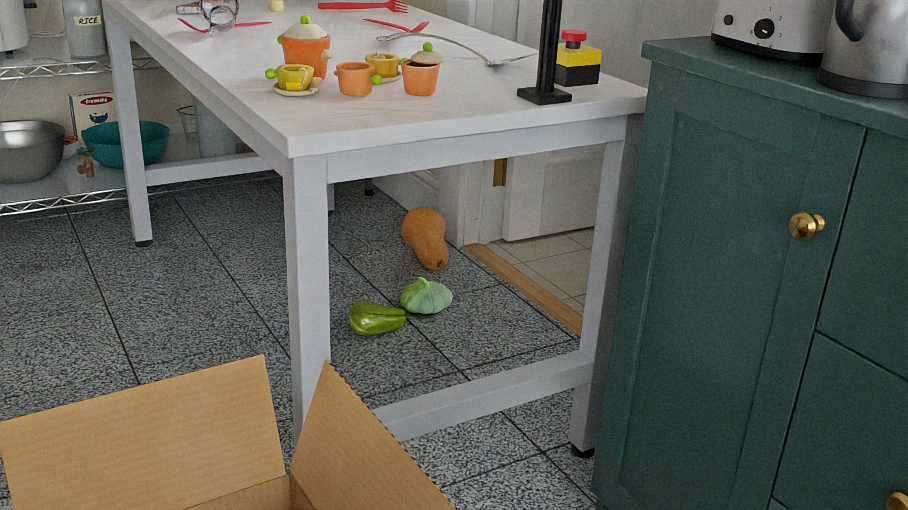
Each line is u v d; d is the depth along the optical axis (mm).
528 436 1675
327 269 1157
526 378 1457
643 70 2474
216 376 1013
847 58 884
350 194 2809
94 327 1972
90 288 2141
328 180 1104
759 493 1092
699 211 1105
